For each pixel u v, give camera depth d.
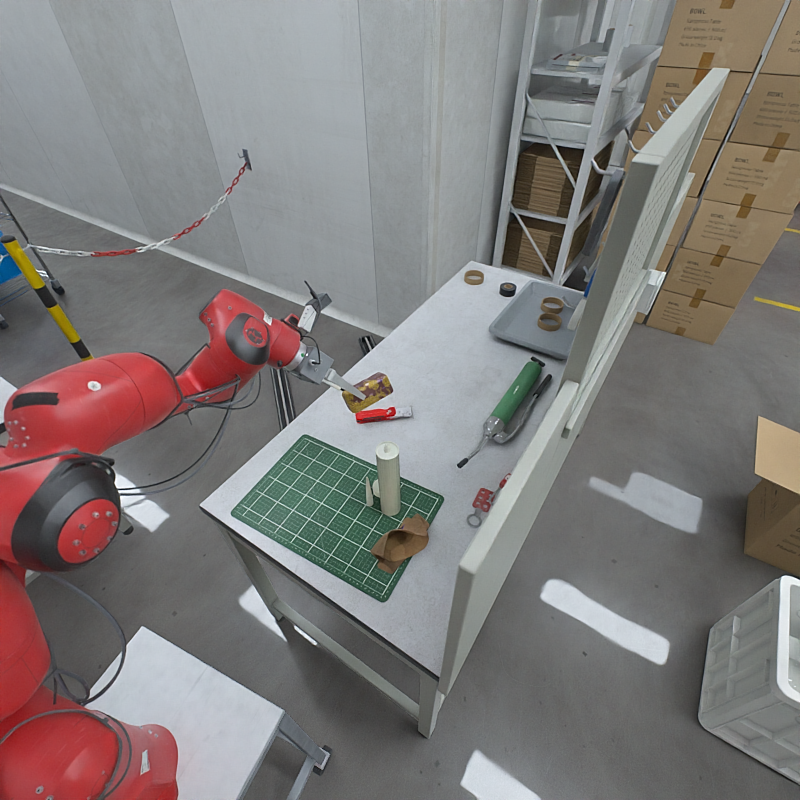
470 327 1.630
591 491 2.003
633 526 1.877
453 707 1.435
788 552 1.669
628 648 1.549
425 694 1.007
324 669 1.518
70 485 0.456
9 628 0.461
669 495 1.981
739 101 2.031
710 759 1.333
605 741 1.367
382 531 1.054
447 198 2.272
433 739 1.378
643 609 1.640
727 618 1.494
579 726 1.395
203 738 0.831
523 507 0.697
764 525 1.706
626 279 0.863
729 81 2.009
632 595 1.676
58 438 0.480
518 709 1.429
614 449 2.170
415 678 1.495
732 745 1.355
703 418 2.303
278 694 1.469
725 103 2.060
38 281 1.966
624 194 0.514
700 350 2.695
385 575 0.979
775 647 1.157
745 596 1.666
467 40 1.893
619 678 1.485
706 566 1.750
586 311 0.626
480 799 1.278
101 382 0.521
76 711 0.554
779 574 1.723
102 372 0.530
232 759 0.808
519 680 1.486
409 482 1.151
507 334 1.513
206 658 1.548
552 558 1.784
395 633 0.896
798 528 1.584
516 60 2.329
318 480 1.160
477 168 2.426
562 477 2.059
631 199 0.513
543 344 1.544
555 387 1.397
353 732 1.393
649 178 0.491
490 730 1.391
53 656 0.538
